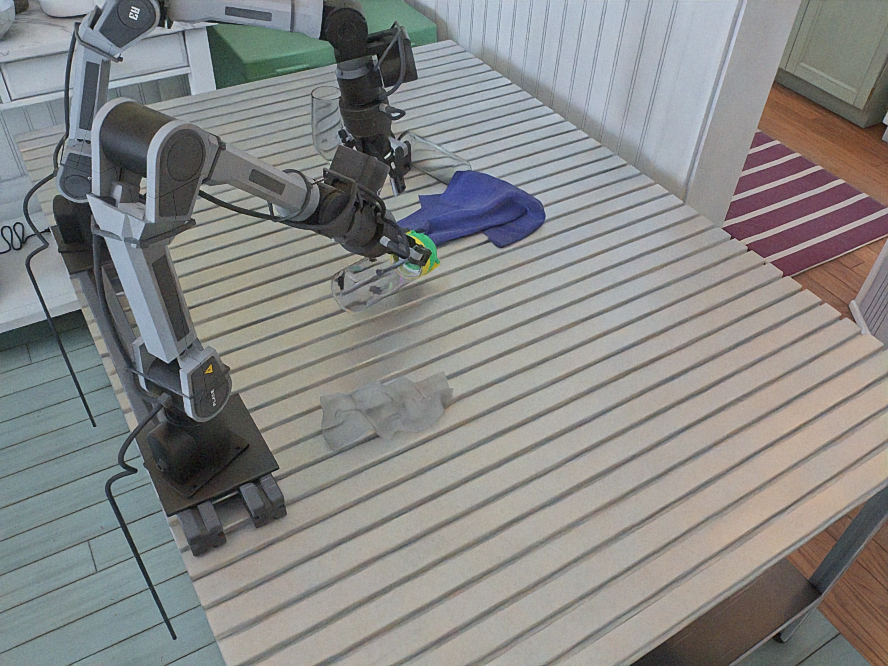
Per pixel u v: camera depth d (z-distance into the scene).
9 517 1.731
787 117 3.339
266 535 0.902
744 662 1.560
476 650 0.812
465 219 1.363
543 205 1.437
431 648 0.824
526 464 0.995
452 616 0.839
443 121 1.661
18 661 1.496
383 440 1.013
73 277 1.233
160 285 0.719
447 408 1.059
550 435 1.033
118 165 0.676
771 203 2.814
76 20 1.627
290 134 1.585
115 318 1.103
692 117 1.482
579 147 1.597
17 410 1.959
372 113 1.132
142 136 0.639
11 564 1.647
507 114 1.694
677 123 1.522
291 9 1.020
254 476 0.907
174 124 0.639
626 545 0.913
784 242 2.637
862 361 1.180
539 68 1.882
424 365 1.129
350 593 0.854
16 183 2.207
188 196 0.679
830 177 2.962
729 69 1.398
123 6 0.960
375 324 1.176
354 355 1.125
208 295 1.208
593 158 1.566
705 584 0.880
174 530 0.901
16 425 1.924
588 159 1.563
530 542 0.911
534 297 1.246
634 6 1.540
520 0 1.859
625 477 0.986
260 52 1.923
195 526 0.861
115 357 1.046
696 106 1.462
